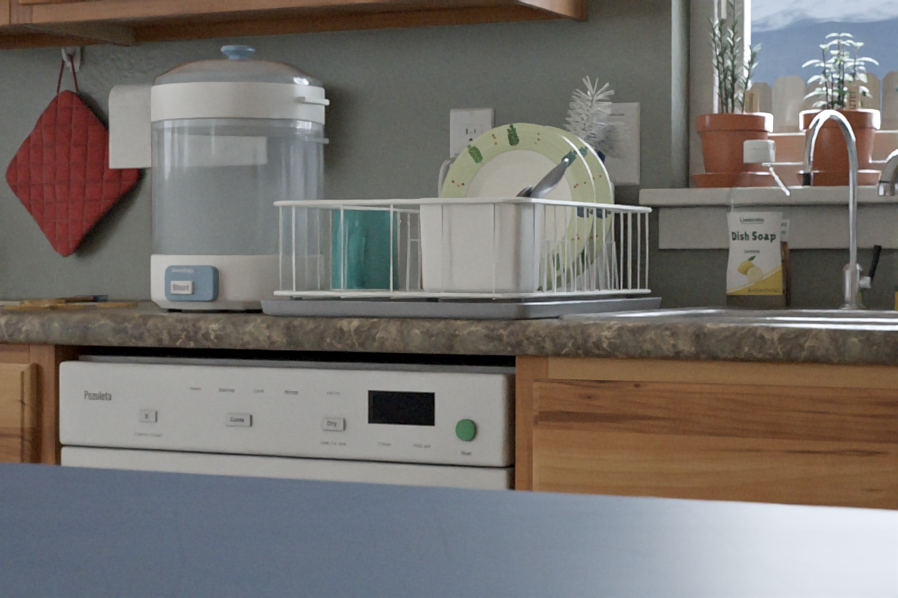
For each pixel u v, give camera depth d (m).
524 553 0.506
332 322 2.194
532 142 2.391
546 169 2.389
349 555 0.502
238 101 2.355
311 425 2.225
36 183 3.120
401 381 2.175
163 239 3.042
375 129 2.880
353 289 2.321
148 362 2.369
